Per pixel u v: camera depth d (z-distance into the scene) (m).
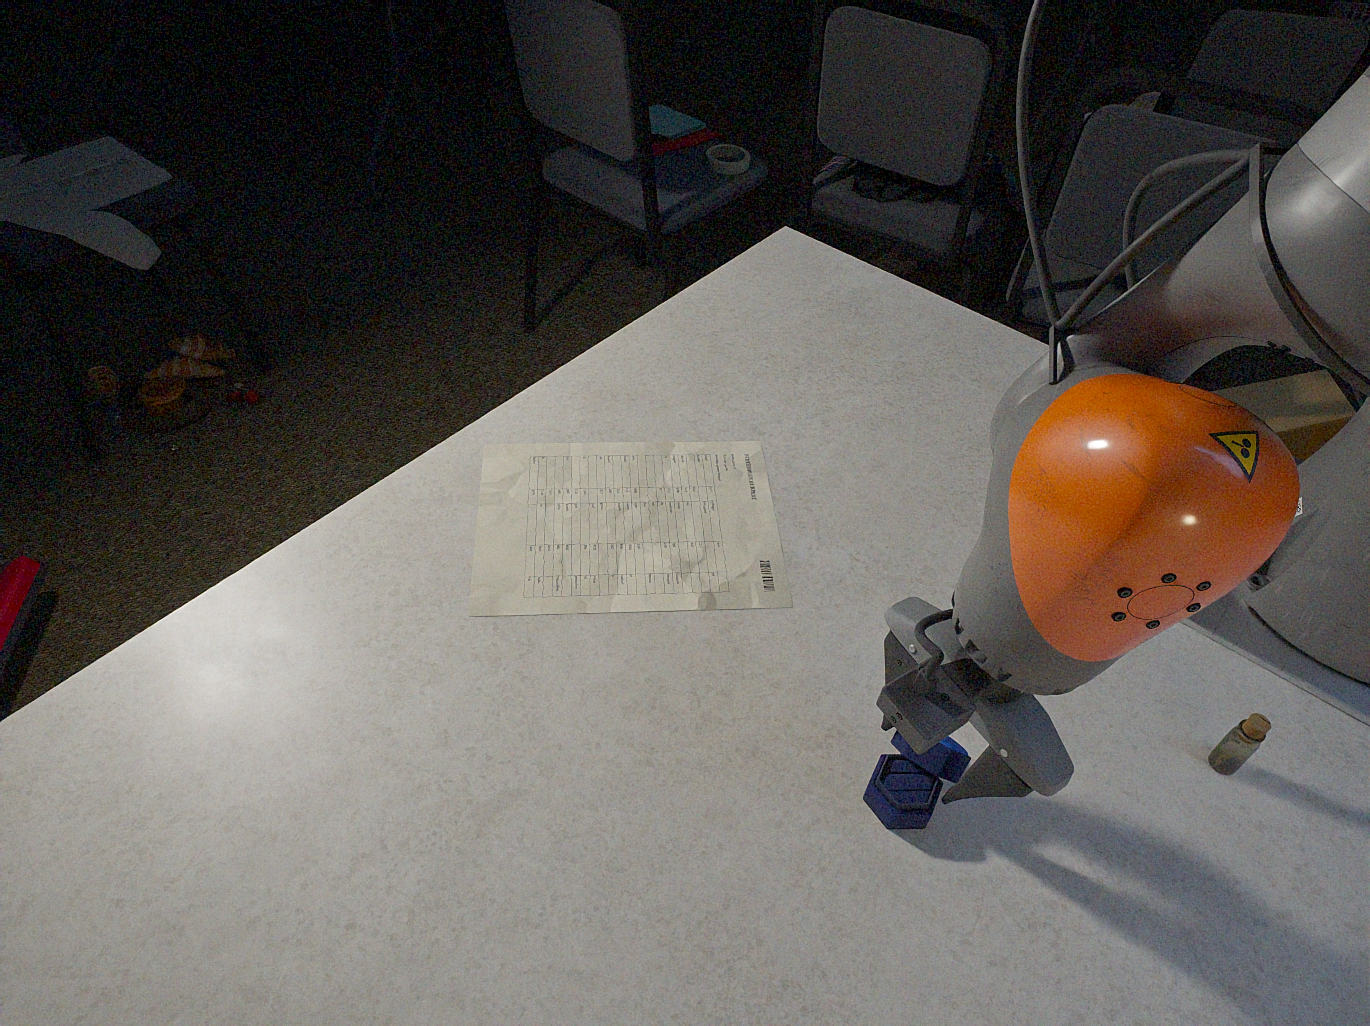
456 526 0.874
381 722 0.730
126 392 2.157
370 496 0.893
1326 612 0.795
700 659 0.788
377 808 0.682
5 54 3.409
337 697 0.743
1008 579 0.521
